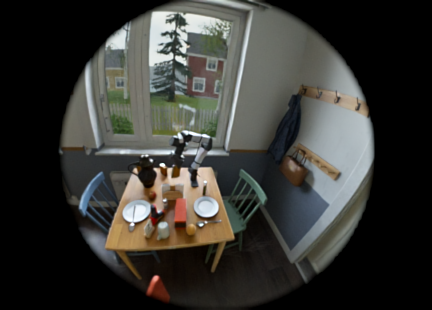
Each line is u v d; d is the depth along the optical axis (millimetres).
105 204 1636
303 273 1256
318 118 1165
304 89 1245
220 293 1077
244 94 1361
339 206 944
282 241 1546
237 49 1266
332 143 1041
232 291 1101
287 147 1536
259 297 1054
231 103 1513
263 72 1288
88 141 1225
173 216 944
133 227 804
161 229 759
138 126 1429
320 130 1149
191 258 1331
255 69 1259
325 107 1091
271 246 1545
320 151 1151
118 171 1424
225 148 1699
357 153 841
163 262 1248
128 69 1151
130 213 893
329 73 1018
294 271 1287
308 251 1232
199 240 824
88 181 1433
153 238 785
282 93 1441
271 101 1461
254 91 1367
